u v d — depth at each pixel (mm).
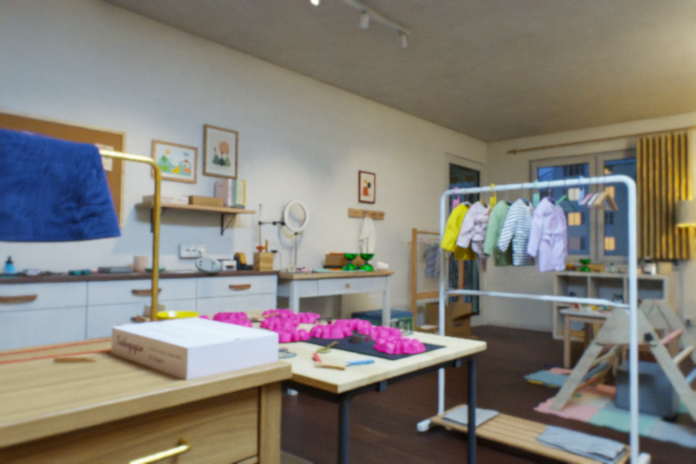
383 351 1155
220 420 781
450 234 2536
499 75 4077
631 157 5455
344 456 914
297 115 4079
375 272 3837
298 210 4070
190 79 3358
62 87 2768
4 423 557
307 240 4140
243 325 1463
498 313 6403
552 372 3897
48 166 985
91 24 2889
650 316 3291
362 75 4121
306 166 4145
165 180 3213
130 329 908
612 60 3728
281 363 868
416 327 4909
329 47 3562
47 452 600
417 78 4175
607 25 3159
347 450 919
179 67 3300
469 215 2495
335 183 4404
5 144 928
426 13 3034
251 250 3712
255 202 3747
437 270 4983
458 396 3246
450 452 2337
